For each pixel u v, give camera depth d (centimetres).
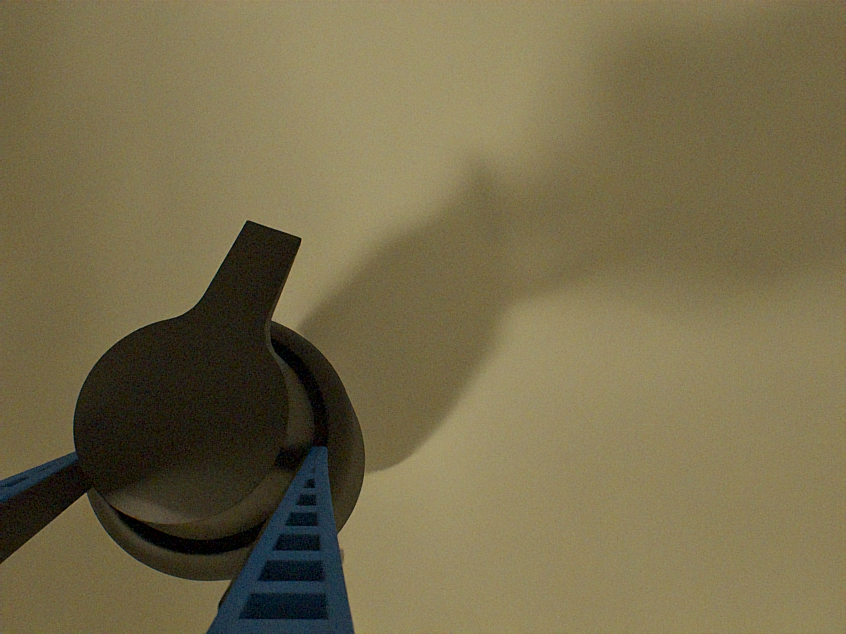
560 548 32.4
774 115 30.3
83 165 38.1
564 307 32.3
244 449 15.2
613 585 31.8
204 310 16.3
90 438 15.0
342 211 34.8
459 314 33.4
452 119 33.5
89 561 38.0
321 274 35.0
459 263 33.4
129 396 15.4
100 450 15.0
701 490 31.0
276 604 9.3
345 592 9.3
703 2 31.0
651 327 31.5
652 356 31.4
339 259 34.8
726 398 30.8
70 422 38.3
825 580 29.9
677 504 31.2
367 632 34.5
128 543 17.7
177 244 36.8
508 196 32.9
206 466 15.0
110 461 14.9
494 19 33.1
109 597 37.7
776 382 30.3
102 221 37.8
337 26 34.8
